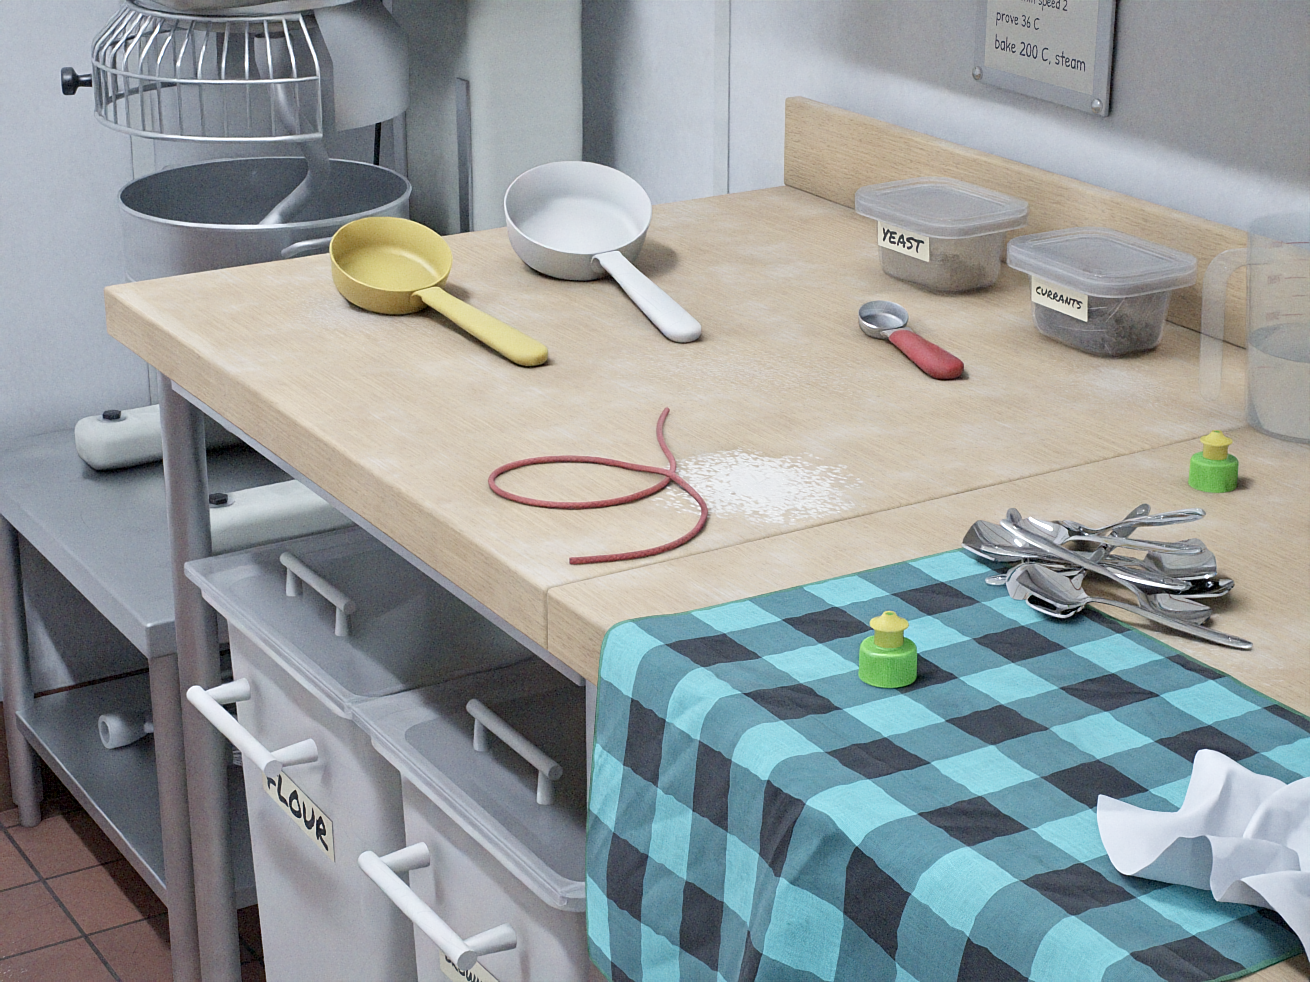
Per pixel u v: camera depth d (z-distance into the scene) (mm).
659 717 1415
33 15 2883
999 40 2254
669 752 1405
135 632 2512
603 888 1468
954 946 1189
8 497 2832
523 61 2732
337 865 2099
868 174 2396
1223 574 1555
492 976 1853
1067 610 1485
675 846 1398
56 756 2948
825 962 1265
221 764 2320
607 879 1460
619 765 1455
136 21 2585
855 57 2464
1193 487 1699
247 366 1957
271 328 2054
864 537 1614
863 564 1571
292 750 2046
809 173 2481
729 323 2067
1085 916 1155
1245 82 2011
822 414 1847
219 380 1965
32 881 3000
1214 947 1135
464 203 2782
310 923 2190
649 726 1425
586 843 1496
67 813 3163
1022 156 2270
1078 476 1722
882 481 1712
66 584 3121
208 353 1989
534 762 1780
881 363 1964
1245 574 1555
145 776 2899
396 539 1721
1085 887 1184
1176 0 2062
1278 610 1502
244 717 2224
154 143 3007
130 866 3034
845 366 1957
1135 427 1819
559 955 1740
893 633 1390
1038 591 1494
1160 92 2099
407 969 2092
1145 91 2114
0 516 2975
